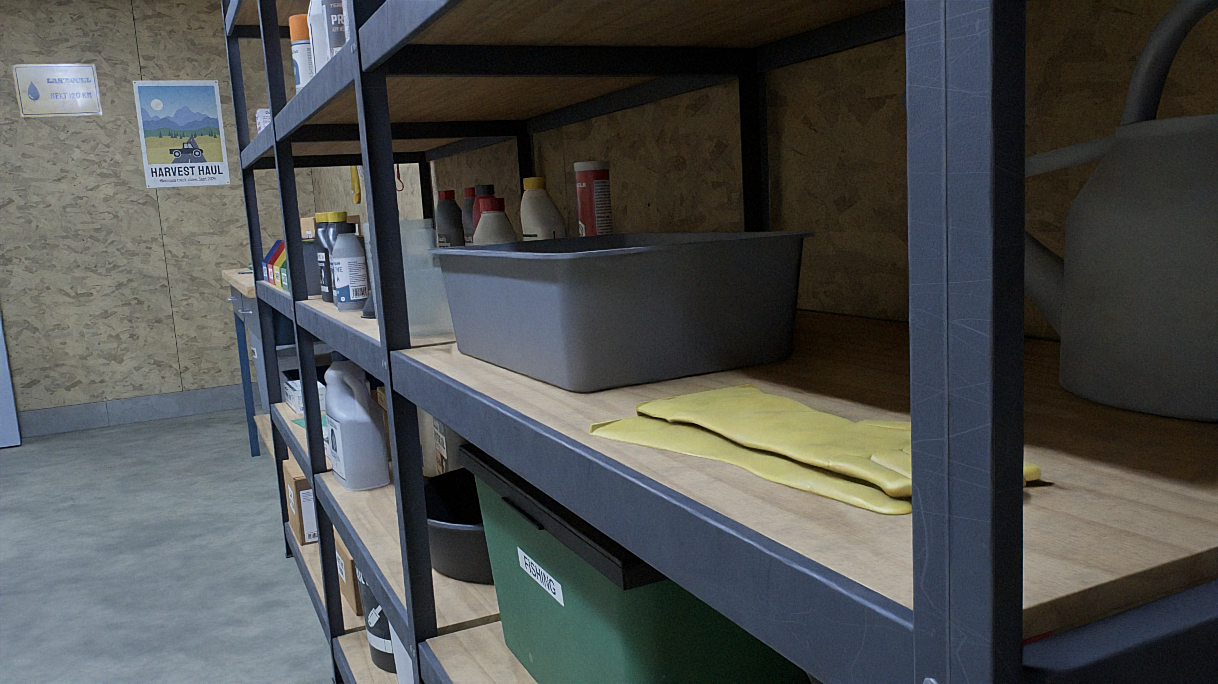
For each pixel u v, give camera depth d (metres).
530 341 0.925
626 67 1.313
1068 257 0.726
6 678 2.378
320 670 2.315
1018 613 0.354
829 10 1.141
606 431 0.696
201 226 5.536
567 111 2.042
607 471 0.615
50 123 5.161
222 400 5.691
